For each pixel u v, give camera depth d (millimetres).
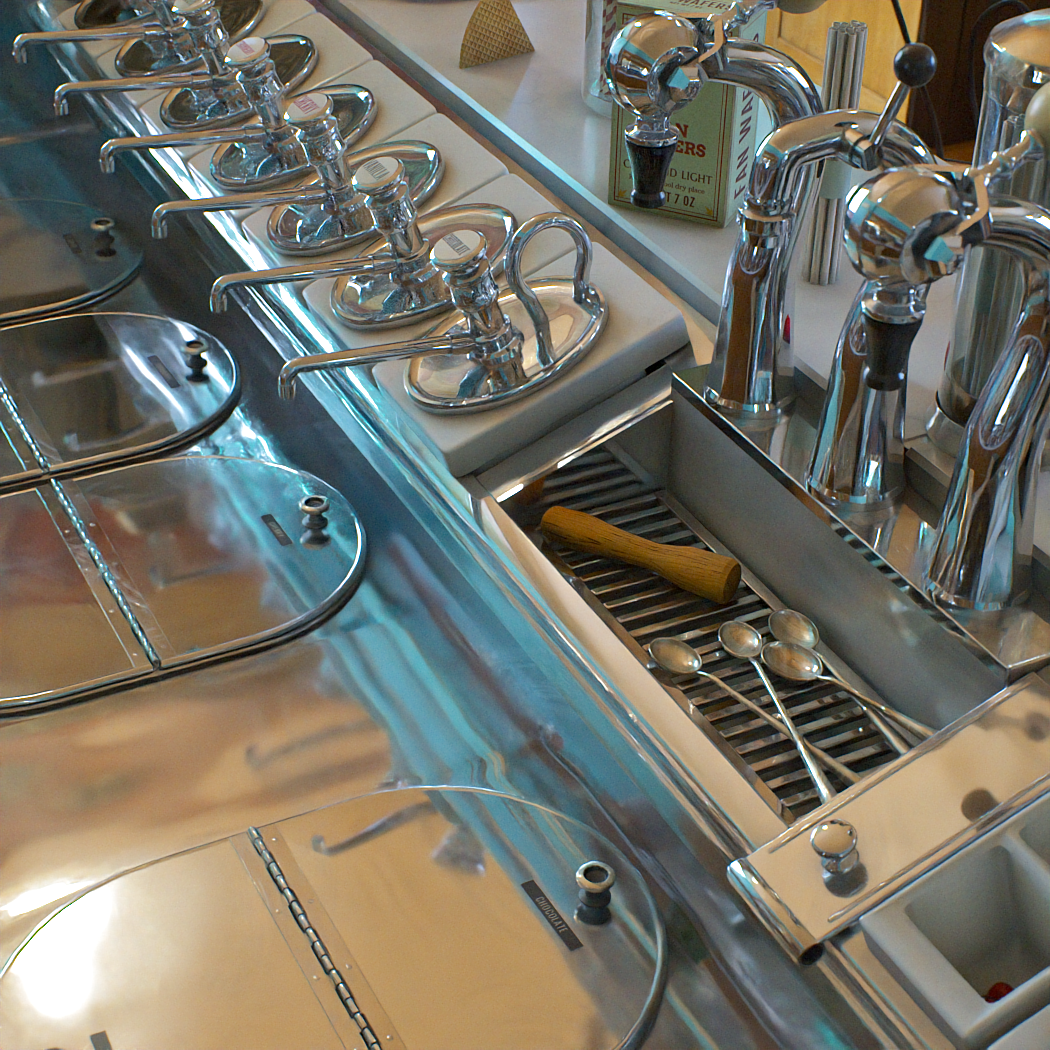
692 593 1487
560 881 1321
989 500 1154
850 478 1277
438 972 1251
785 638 1329
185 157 1861
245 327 1982
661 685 1247
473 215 1628
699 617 1351
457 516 1440
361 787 1410
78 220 2158
